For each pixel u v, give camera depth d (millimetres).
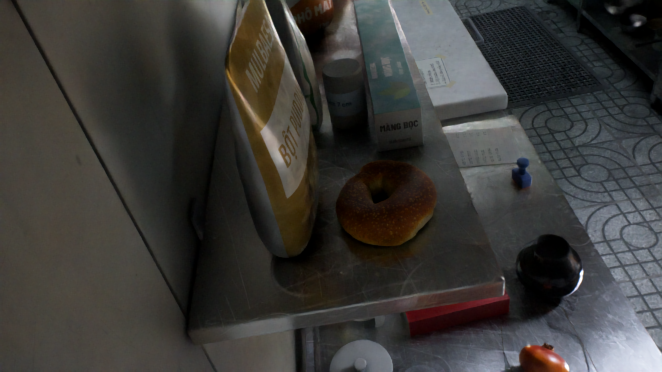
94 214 338
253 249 510
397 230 469
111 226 357
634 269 2073
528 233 1189
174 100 537
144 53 475
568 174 2522
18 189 266
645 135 2640
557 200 1249
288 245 465
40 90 301
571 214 1210
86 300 311
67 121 324
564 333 996
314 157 509
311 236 510
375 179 528
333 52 786
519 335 1007
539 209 1237
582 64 3187
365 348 1027
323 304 448
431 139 593
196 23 678
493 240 1190
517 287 1088
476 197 1299
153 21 514
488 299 1025
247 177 419
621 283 2036
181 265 477
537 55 3359
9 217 256
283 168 422
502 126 1492
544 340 992
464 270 451
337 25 853
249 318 450
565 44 3394
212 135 662
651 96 2771
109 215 357
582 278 1079
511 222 1221
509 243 1176
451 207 509
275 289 469
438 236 485
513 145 1419
